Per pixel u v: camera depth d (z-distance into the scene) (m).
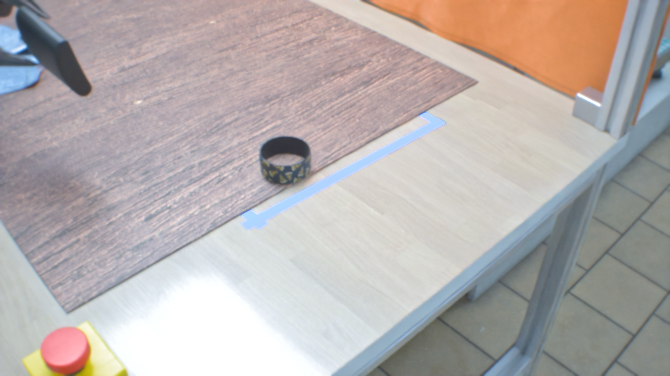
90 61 0.991
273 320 0.625
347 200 0.761
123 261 0.671
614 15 0.846
